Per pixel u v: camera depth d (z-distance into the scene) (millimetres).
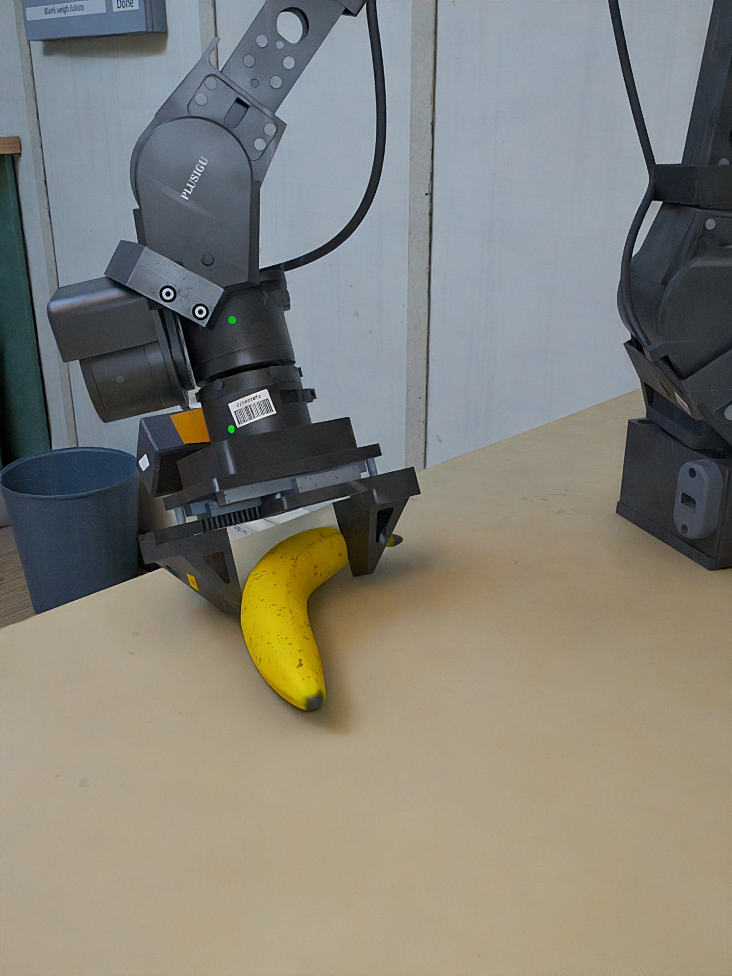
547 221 1215
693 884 351
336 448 527
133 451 2123
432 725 440
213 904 343
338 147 1438
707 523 569
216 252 481
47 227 2114
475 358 1359
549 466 744
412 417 1469
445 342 1391
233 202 473
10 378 2407
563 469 738
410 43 1292
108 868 359
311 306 1576
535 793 397
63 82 1925
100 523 1898
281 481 511
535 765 414
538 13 1147
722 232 532
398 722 442
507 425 1350
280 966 319
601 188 1150
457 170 1293
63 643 506
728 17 516
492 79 1217
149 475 629
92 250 2018
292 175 1525
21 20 1961
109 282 513
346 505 557
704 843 371
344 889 349
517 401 1326
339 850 367
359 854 365
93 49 1820
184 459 529
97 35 1740
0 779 406
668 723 441
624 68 547
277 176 1550
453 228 1325
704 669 482
